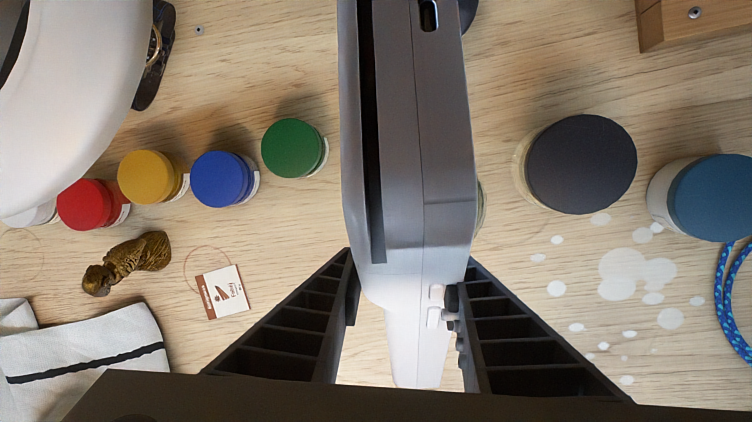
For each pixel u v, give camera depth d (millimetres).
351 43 117
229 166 462
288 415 65
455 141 105
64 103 191
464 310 117
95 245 563
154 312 557
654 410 61
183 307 549
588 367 94
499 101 455
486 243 473
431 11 120
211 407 67
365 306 505
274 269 521
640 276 448
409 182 105
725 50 414
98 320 560
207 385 72
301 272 515
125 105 201
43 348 579
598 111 439
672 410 61
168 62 518
